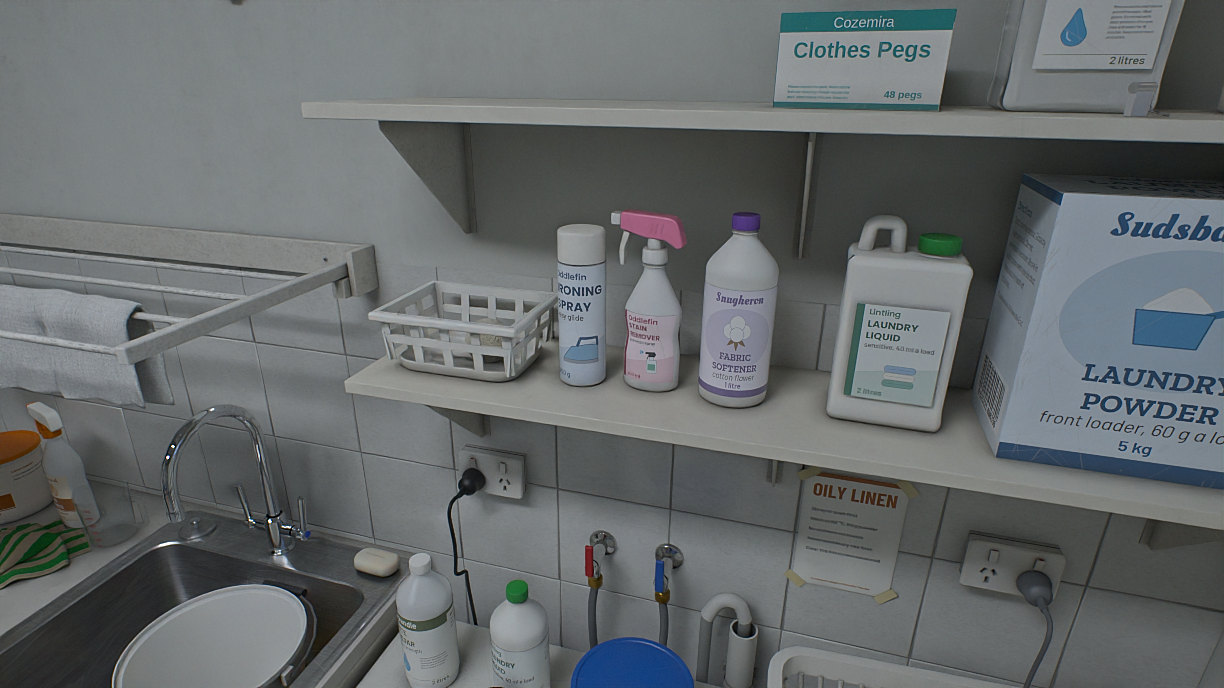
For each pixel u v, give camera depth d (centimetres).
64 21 114.2
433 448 124.2
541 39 91.8
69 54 116.4
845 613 110.6
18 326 92.6
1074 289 66.7
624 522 117.3
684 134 90.7
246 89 108.4
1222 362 65.1
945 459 74.6
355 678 114.5
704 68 87.0
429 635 106.0
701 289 97.9
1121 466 71.4
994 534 98.0
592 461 114.6
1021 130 59.0
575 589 126.4
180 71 110.9
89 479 159.5
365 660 116.7
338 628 131.8
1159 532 89.4
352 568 130.9
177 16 107.4
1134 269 64.5
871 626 110.0
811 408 85.8
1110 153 77.5
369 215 110.1
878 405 80.3
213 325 85.0
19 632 115.6
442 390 90.2
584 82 92.2
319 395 127.9
